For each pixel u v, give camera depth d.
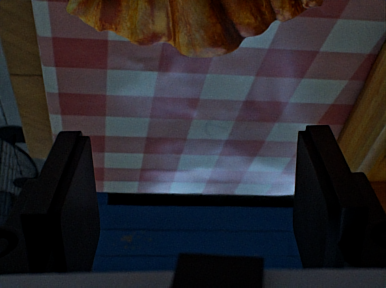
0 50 1.691
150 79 0.420
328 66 0.412
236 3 0.297
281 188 0.631
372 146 0.411
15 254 0.105
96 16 0.318
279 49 0.391
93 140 0.508
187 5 0.292
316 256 0.126
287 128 0.499
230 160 0.558
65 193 0.121
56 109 0.456
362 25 0.370
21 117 0.545
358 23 0.368
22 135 2.181
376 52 0.398
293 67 0.412
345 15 0.360
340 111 0.474
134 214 2.710
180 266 0.076
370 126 0.414
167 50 0.388
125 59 0.396
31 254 0.114
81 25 0.360
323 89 0.441
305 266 0.140
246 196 2.878
